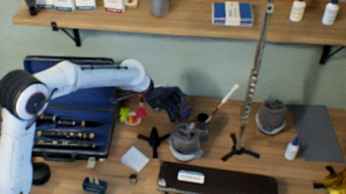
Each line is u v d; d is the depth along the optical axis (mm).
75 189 1401
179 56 1621
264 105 1490
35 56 1552
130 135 1578
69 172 1458
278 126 1504
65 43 1687
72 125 1598
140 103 1652
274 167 1430
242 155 1477
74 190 1399
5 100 906
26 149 989
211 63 1615
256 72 1218
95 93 1621
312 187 1361
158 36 1573
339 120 1584
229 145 1516
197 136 1396
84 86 1078
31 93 897
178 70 1672
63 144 1487
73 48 1697
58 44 1698
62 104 1645
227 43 1535
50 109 1640
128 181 1416
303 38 1236
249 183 1319
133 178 1424
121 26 1334
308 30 1261
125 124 1624
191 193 1330
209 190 1306
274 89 1645
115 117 1657
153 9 1346
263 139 1530
